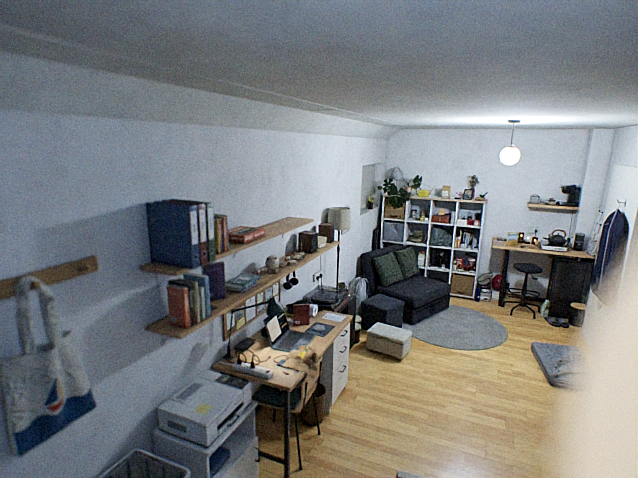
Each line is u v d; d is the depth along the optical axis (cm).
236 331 293.9
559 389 377.6
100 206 181.6
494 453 297.0
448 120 401.2
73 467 184.1
